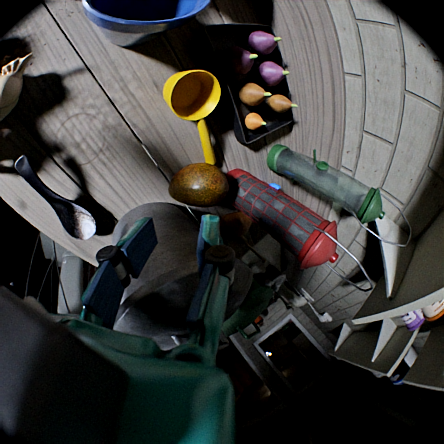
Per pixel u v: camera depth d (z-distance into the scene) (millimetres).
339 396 801
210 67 161
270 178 392
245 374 3896
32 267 802
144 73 134
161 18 73
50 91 77
